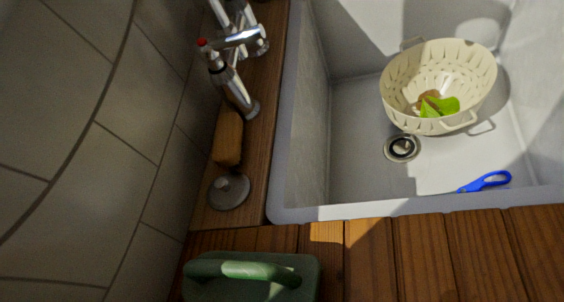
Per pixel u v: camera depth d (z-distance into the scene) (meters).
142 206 0.353
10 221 0.262
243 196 0.423
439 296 0.315
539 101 0.587
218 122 0.462
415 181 0.658
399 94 0.749
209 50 0.409
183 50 0.457
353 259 0.352
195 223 0.425
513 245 0.328
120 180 0.331
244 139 0.483
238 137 0.450
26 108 0.281
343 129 0.773
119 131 0.339
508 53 0.716
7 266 0.260
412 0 0.691
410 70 0.740
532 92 0.611
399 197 0.648
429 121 0.605
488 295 0.306
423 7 0.702
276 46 0.578
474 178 0.633
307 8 0.679
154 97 0.390
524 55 0.647
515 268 0.313
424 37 0.709
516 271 0.312
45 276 0.274
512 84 0.692
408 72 0.741
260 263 0.281
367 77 0.841
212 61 0.421
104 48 0.345
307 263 0.319
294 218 0.407
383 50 0.782
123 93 0.351
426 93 0.754
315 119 0.655
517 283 0.307
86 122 0.312
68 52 0.316
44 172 0.279
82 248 0.294
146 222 0.356
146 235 0.355
